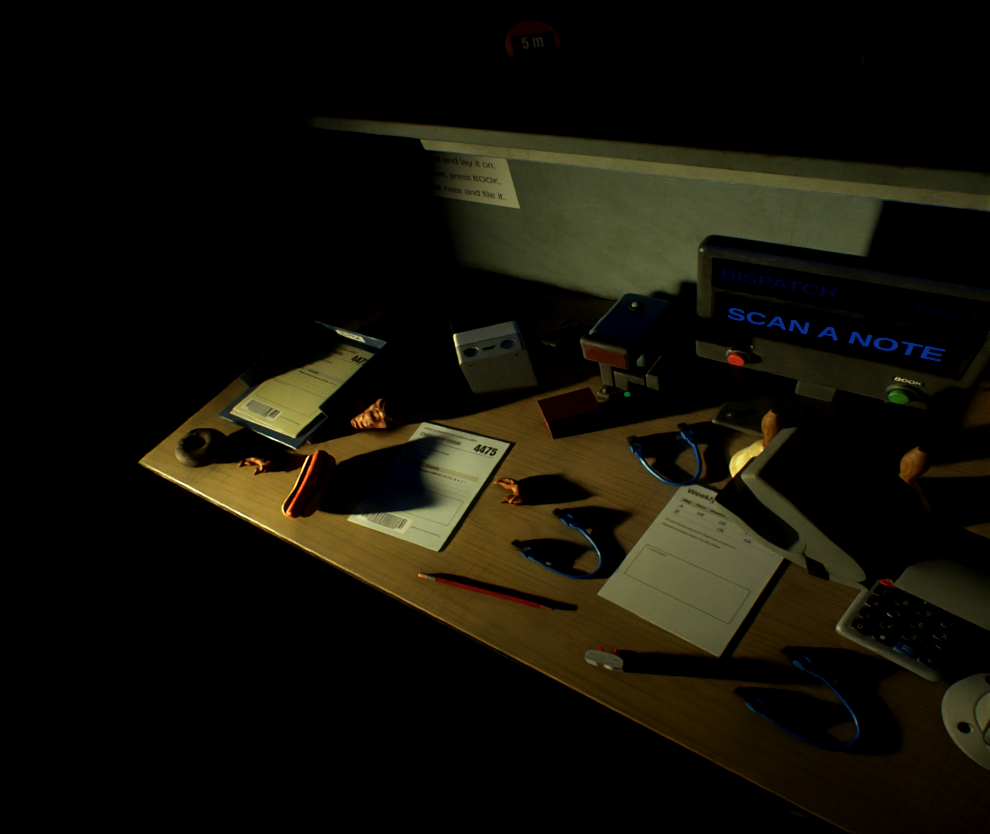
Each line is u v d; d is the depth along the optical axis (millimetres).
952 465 793
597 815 1360
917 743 616
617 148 542
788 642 697
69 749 1684
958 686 630
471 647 1650
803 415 869
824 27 596
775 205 791
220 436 1033
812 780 613
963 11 559
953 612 437
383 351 1065
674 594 755
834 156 462
